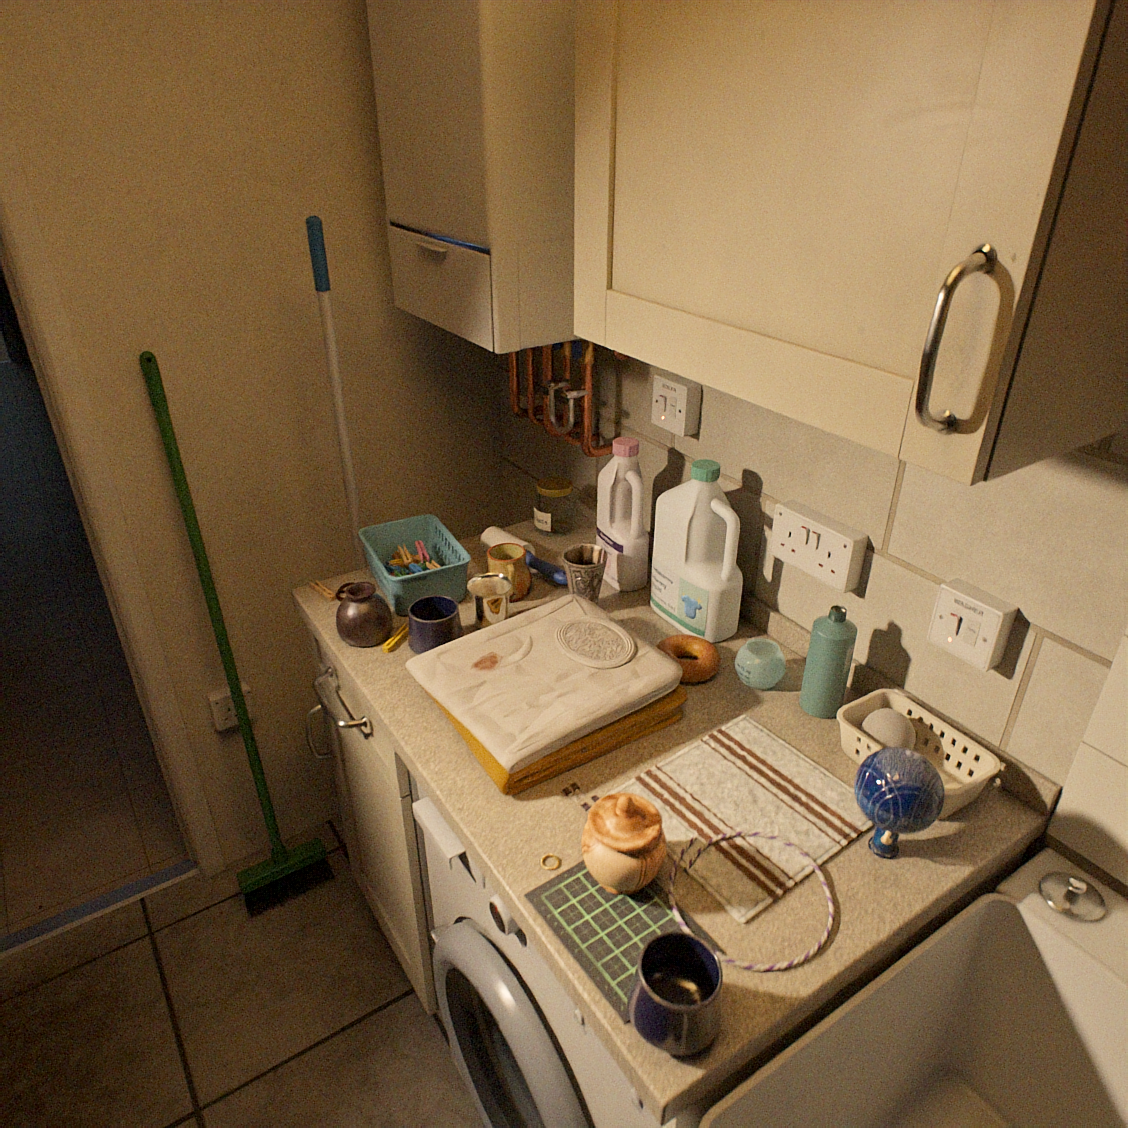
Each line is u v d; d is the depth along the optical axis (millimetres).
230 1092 1612
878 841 974
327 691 1547
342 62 1491
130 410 1532
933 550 1081
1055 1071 975
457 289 1354
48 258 1358
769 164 771
